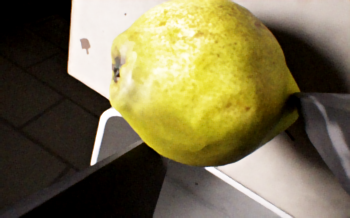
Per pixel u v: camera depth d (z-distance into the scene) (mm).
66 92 1007
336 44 109
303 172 155
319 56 114
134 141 486
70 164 811
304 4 105
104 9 149
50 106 936
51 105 941
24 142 804
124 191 85
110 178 81
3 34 1103
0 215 61
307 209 171
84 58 180
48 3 1224
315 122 76
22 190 707
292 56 119
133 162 92
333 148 69
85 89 1055
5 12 1048
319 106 68
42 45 1146
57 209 63
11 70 984
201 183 774
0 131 801
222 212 813
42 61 1078
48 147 822
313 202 165
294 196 169
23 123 849
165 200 782
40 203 60
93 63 179
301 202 169
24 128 837
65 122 911
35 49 1112
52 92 983
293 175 159
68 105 968
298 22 110
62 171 786
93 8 152
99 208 74
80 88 1049
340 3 100
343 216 161
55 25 1281
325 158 80
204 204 818
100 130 294
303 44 114
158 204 766
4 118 837
